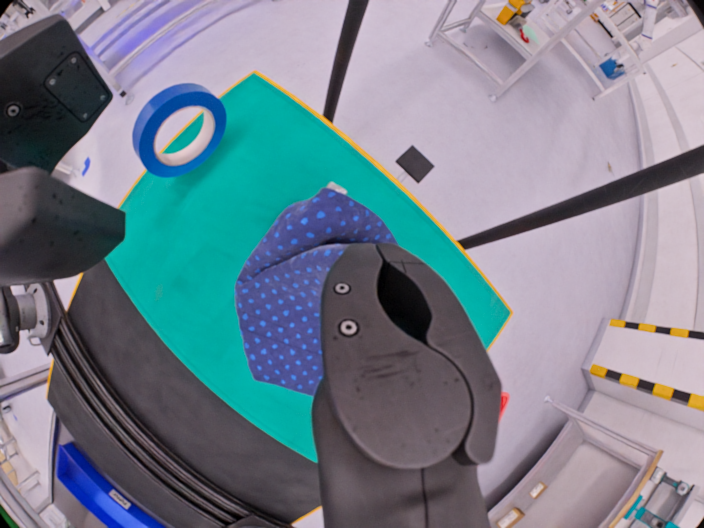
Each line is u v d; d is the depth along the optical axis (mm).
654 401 500
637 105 1779
